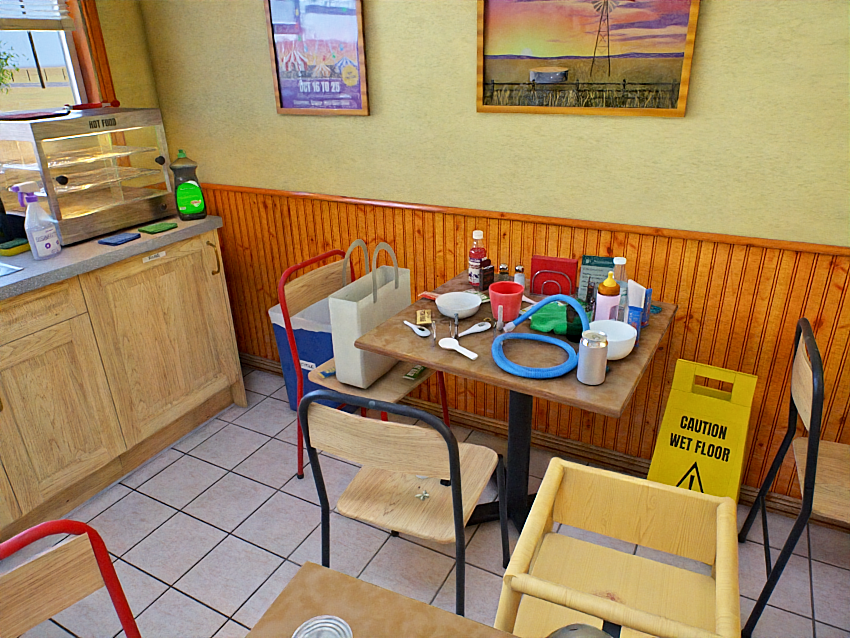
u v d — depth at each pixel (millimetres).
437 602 1755
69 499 2123
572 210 2008
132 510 2148
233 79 2484
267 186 2615
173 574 1875
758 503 1851
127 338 2153
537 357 1583
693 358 1999
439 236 2294
